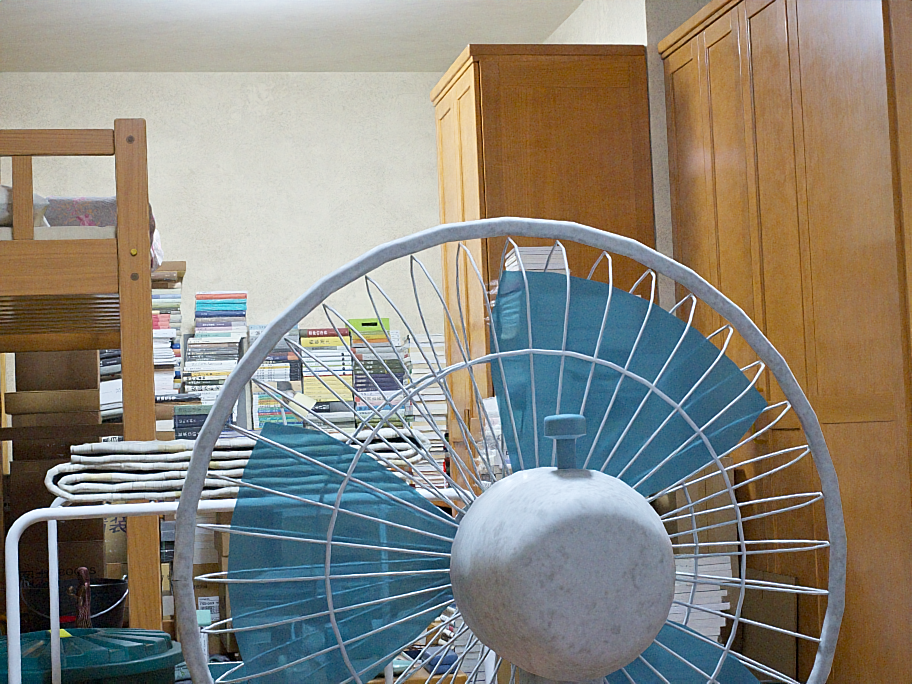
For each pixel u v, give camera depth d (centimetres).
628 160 560.2
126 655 317.3
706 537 498.8
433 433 699.2
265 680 398.2
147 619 368.1
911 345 390.1
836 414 429.9
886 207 397.6
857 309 415.9
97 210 461.4
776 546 475.9
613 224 557.8
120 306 371.7
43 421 581.8
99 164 722.0
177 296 709.0
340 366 720.8
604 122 559.6
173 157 728.2
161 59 705.7
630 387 496.5
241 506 211.2
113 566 609.2
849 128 417.2
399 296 742.8
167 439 688.9
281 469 233.2
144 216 373.8
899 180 393.2
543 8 648.4
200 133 731.1
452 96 590.1
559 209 554.6
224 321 694.9
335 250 738.8
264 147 735.9
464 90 568.9
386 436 236.5
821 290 437.4
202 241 728.1
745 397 497.9
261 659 401.0
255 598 388.1
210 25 652.6
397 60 726.4
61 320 519.1
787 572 469.5
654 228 561.7
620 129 560.4
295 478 233.4
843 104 420.3
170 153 728.0
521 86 554.8
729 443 512.6
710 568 458.9
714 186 517.5
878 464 406.8
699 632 451.7
